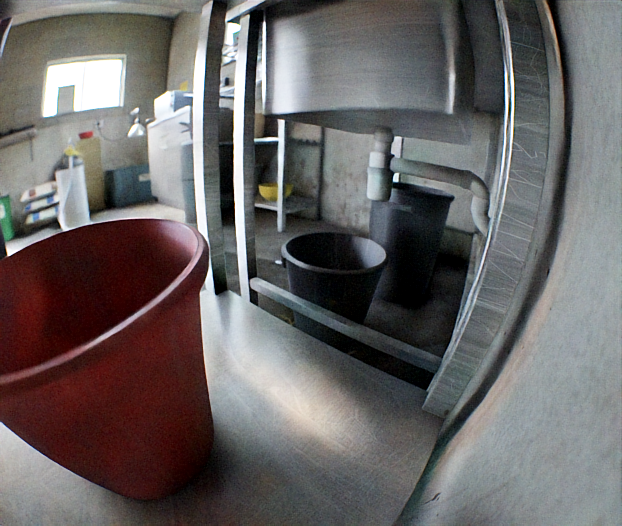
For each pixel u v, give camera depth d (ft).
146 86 8.486
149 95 8.814
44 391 0.181
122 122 8.349
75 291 0.791
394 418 0.966
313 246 2.716
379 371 1.242
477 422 0.663
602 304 0.213
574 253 0.370
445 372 0.877
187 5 0.979
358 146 5.093
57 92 5.224
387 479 0.696
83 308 0.826
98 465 0.311
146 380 0.381
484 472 0.375
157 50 7.962
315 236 2.694
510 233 0.608
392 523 0.520
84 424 0.265
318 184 5.916
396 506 0.583
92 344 0.259
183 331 0.496
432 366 1.309
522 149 0.506
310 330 2.305
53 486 0.350
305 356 1.344
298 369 1.254
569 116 0.379
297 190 6.501
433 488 0.645
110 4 4.412
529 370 0.450
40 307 0.630
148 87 8.587
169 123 6.080
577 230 0.366
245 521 0.535
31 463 0.368
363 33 1.024
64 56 4.595
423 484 0.804
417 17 0.812
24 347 0.504
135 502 0.487
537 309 0.548
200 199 1.595
